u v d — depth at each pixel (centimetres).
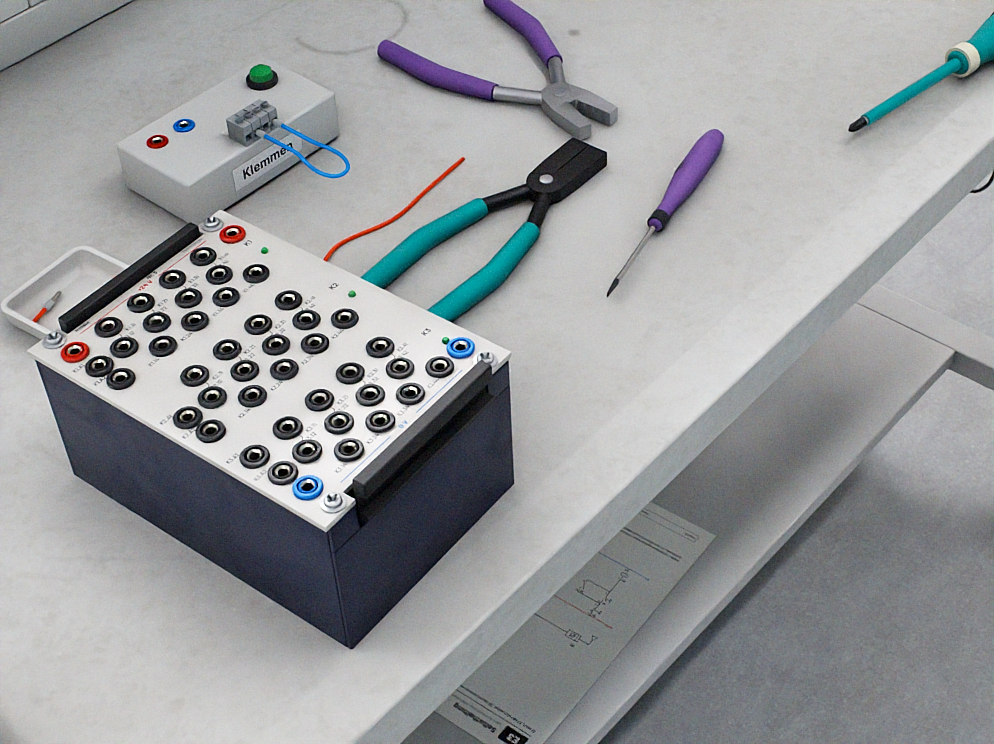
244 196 85.6
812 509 145.6
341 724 61.4
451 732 128.4
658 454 71.2
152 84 94.4
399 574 64.6
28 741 61.3
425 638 64.2
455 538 67.5
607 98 91.6
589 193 85.1
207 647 64.3
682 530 142.8
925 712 153.6
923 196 83.9
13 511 70.0
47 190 87.1
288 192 86.2
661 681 157.3
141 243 83.4
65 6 97.3
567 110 89.1
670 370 75.0
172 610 65.7
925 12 97.0
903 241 83.7
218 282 68.3
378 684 62.7
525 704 130.0
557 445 71.7
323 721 61.5
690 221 83.1
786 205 83.8
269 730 61.3
